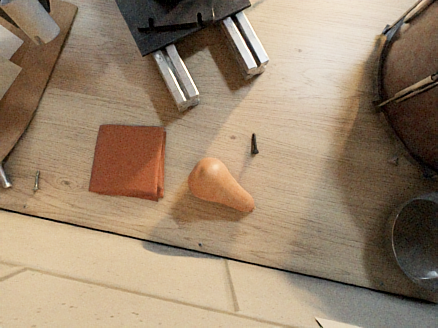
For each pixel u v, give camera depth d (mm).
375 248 395
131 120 420
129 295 210
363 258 393
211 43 436
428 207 390
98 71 430
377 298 354
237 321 205
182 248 404
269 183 407
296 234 398
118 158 404
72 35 438
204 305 221
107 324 165
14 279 197
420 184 406
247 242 396
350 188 406
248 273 343
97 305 185
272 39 437
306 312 252
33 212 403
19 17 272
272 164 411
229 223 400
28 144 416
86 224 400
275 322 217
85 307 179
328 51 434
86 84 428
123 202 404
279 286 316
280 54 433
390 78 390
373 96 423
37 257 248
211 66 431
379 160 411
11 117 414
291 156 412
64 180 409
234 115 421
